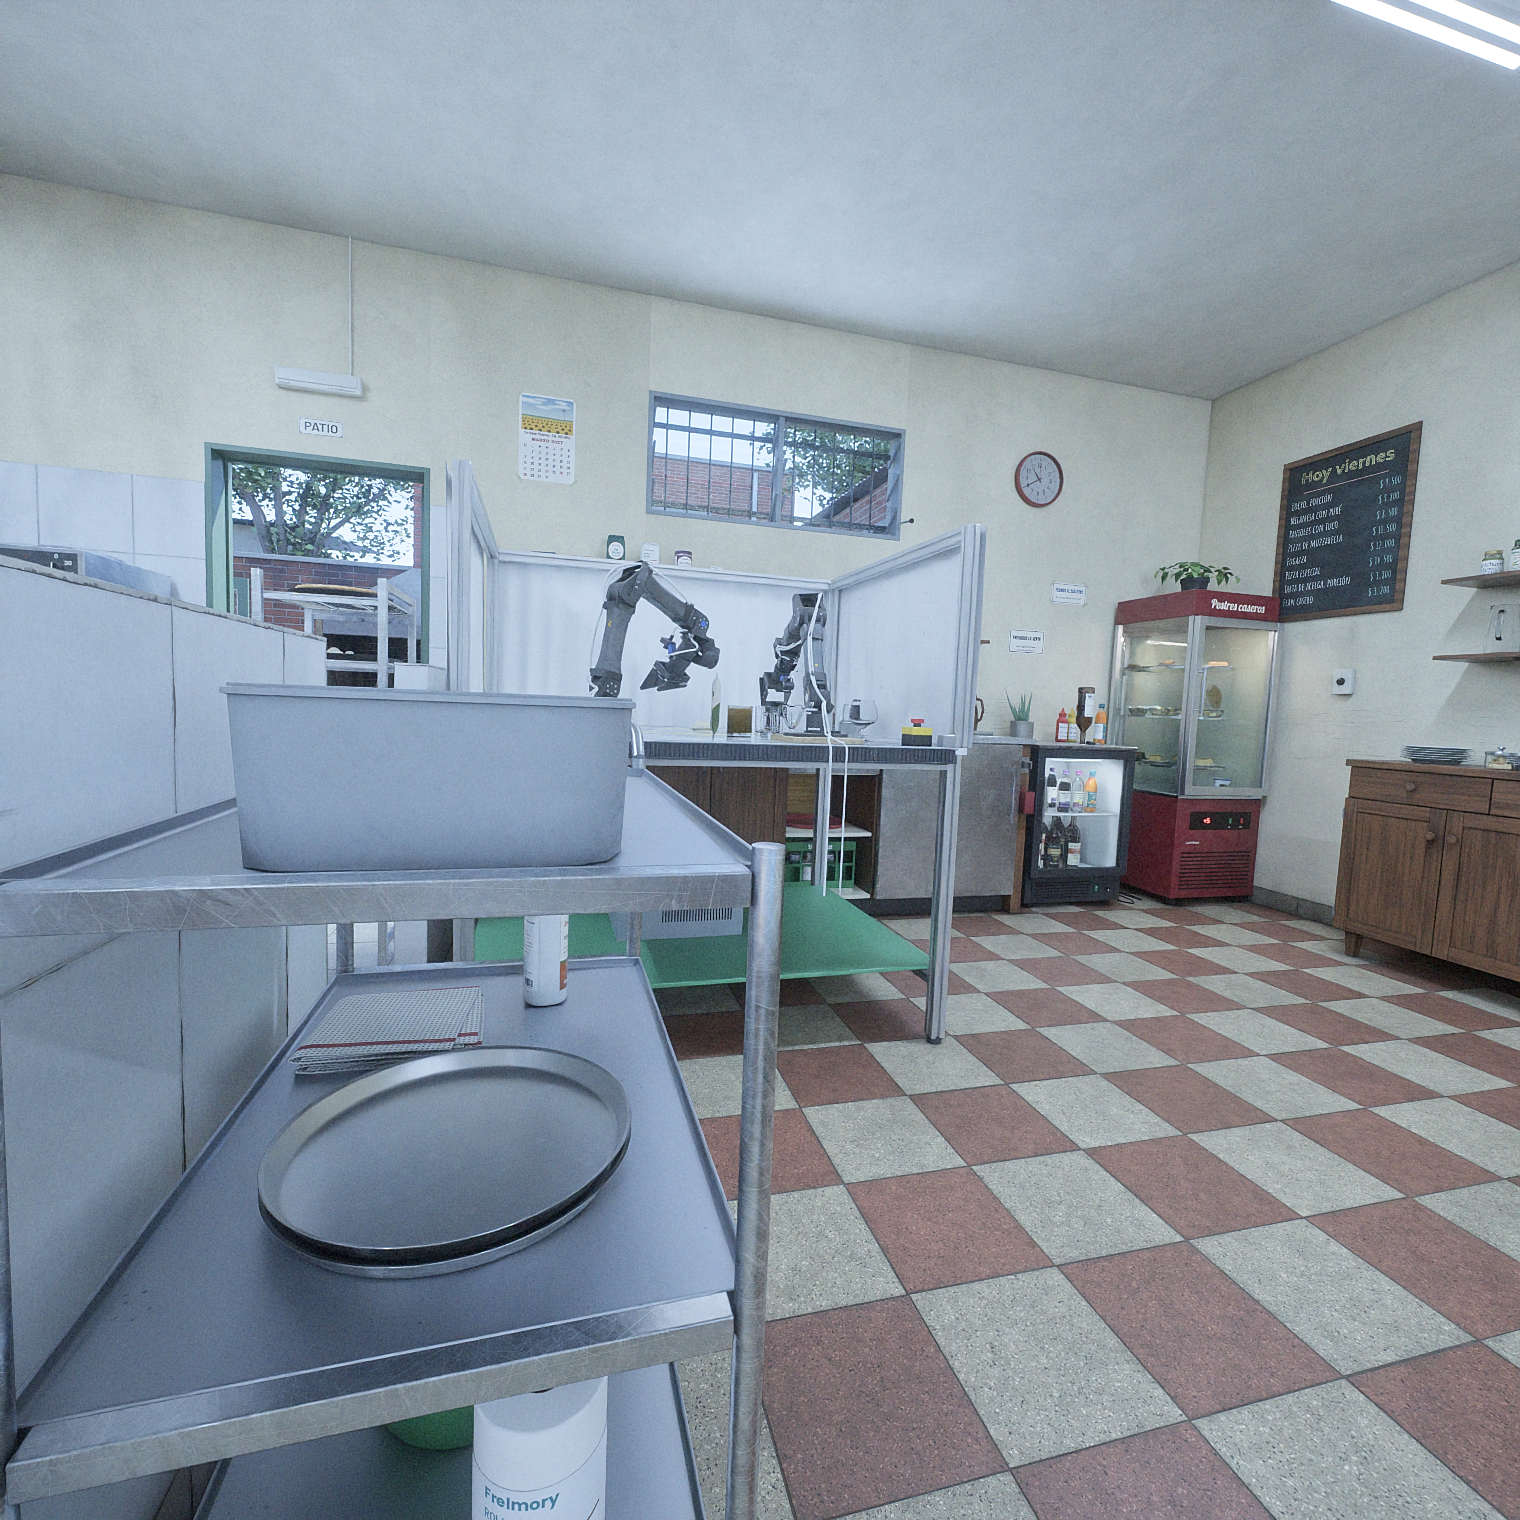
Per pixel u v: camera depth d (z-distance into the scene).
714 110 2.456
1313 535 3.875
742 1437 0.542
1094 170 2.655
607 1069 0.908
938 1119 1.819
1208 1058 2.210
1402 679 3.458
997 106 2.393
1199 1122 1.852
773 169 2.715
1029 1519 0.920
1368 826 3.151
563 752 0.538
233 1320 0.528
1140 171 2.651
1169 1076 2.087
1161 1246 1.411
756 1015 0.518
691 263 3.316
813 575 3.929
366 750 0.500
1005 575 4.235
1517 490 3.053
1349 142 2.482
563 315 3.492
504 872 0.475
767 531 3.842
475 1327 0.530
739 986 2.624
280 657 1.100
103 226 3.002
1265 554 4.146
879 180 2.749
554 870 0.486
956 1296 1.268
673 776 3.222
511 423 3.471
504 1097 0.805
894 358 3.946
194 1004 0.859
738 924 2.463
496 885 0.460
